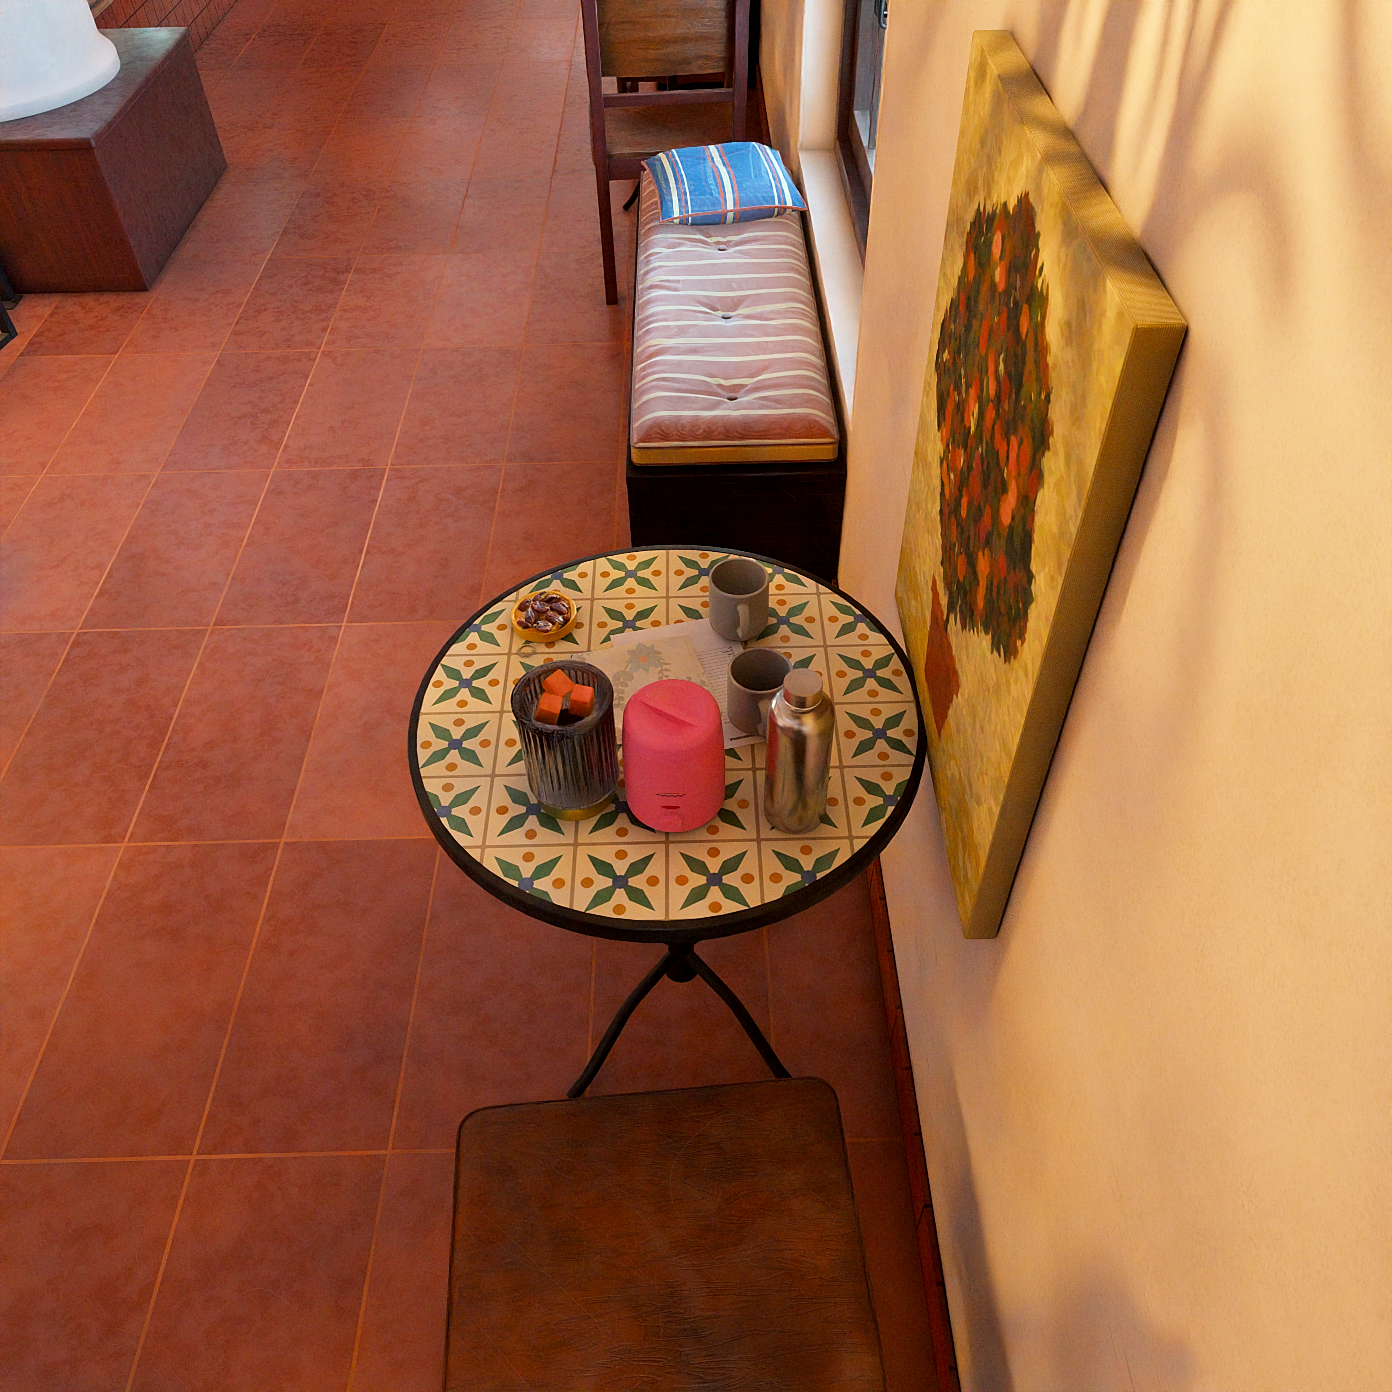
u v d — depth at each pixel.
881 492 1.976
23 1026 2.001
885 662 1.535
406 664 2.598
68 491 3.064
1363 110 0.545
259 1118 1.882
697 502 2.460
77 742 2.451
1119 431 0.793
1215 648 0.715
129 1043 1.976
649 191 3.182
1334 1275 0.595
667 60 3.230
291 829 2.285
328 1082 1.923
